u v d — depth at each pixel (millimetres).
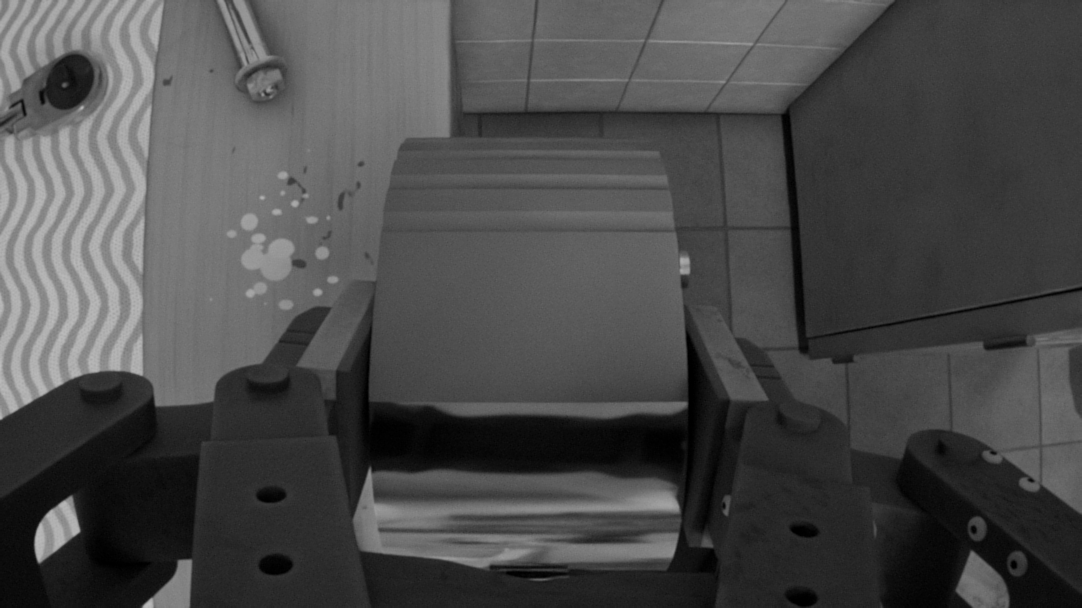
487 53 1120
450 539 116
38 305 431
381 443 110
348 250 443
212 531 58
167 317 435
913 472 88
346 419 102
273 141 447
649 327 113
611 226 121
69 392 84
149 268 437
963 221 819
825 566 60
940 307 875
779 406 94
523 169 128
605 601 64
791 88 1267
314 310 128
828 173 1195
